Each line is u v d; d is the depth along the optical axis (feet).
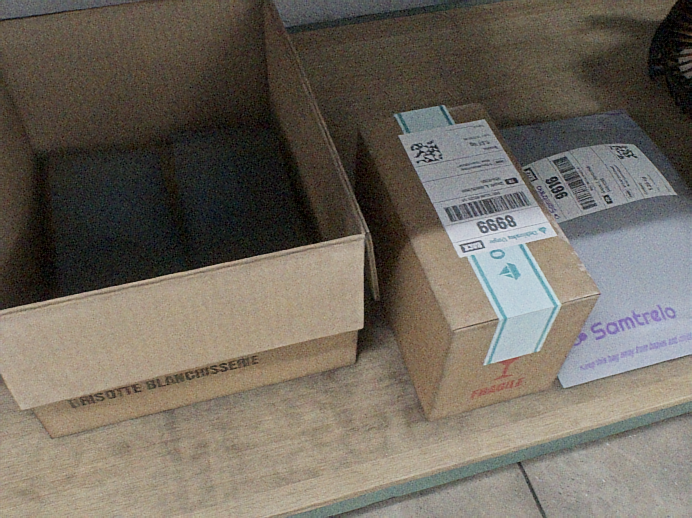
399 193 1.758
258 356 1.793
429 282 1.597
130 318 1.483
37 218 2.162
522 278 1.601
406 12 3.112
